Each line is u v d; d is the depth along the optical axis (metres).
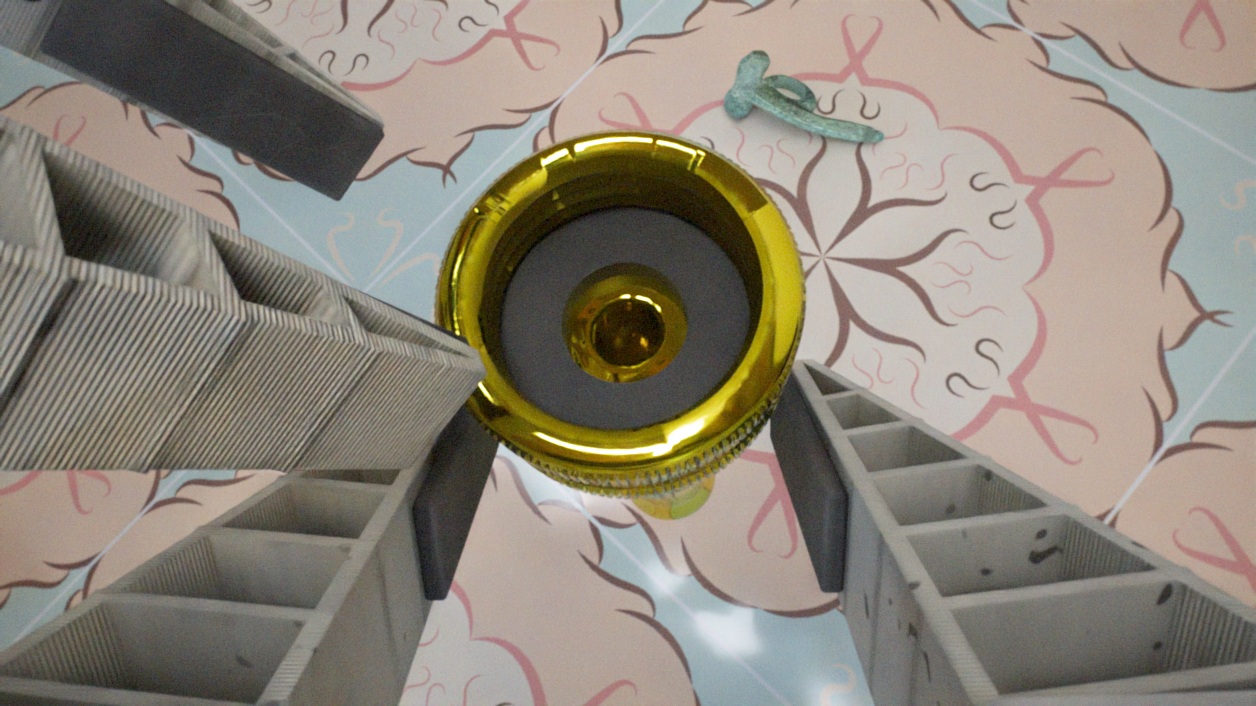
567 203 0.085
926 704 0.052
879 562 0.062
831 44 0.322
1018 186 0.292
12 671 0.052
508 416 0.074
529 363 0.085
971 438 0.267
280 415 0.054
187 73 0.083
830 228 0.297
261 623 0.056
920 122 0.305
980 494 0.072
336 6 0.367
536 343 0.085
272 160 0.092
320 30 0.364
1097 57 0.303
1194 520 0.249
